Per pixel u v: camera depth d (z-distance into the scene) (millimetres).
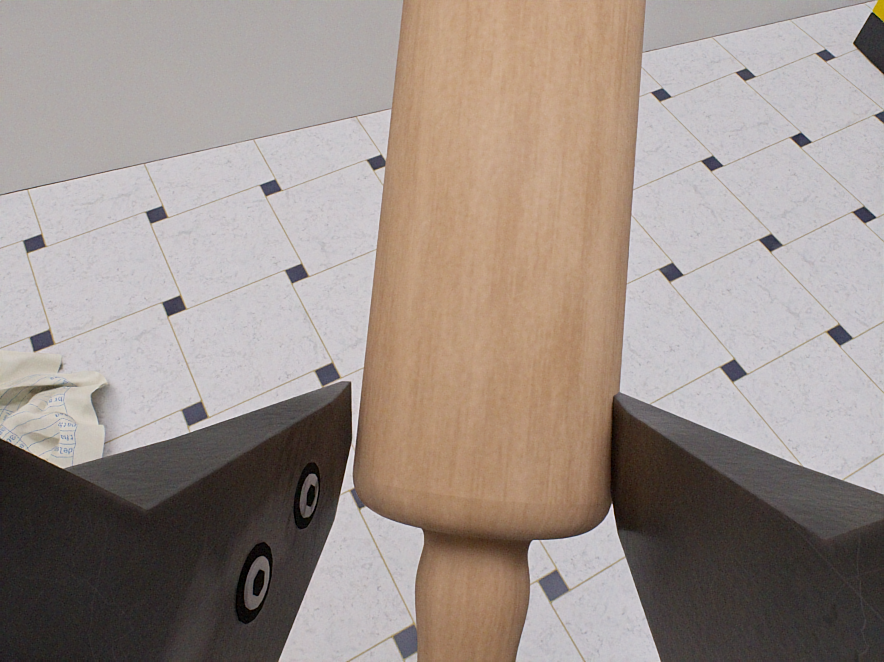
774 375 455
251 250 493
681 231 515
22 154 491
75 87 464
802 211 529
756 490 65
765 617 63
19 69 442
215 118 521
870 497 65
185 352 450
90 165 517
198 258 488
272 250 494
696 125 574
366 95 552
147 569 57
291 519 86
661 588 85
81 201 511
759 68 613
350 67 526
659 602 86
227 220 507
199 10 451
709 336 469
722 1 602
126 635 55
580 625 373
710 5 601
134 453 71
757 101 591
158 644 59
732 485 68
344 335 460
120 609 54
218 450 72
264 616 80
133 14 438
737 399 445
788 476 70
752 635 65
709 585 73
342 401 104
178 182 524
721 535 70
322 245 498
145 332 456
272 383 440
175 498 60
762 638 63
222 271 483
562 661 364
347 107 555
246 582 74
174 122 512
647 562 89
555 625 373
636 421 93
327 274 485
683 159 553
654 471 87
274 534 81
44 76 451
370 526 396
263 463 76
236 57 487
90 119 487
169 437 420
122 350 449
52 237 494
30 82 451
